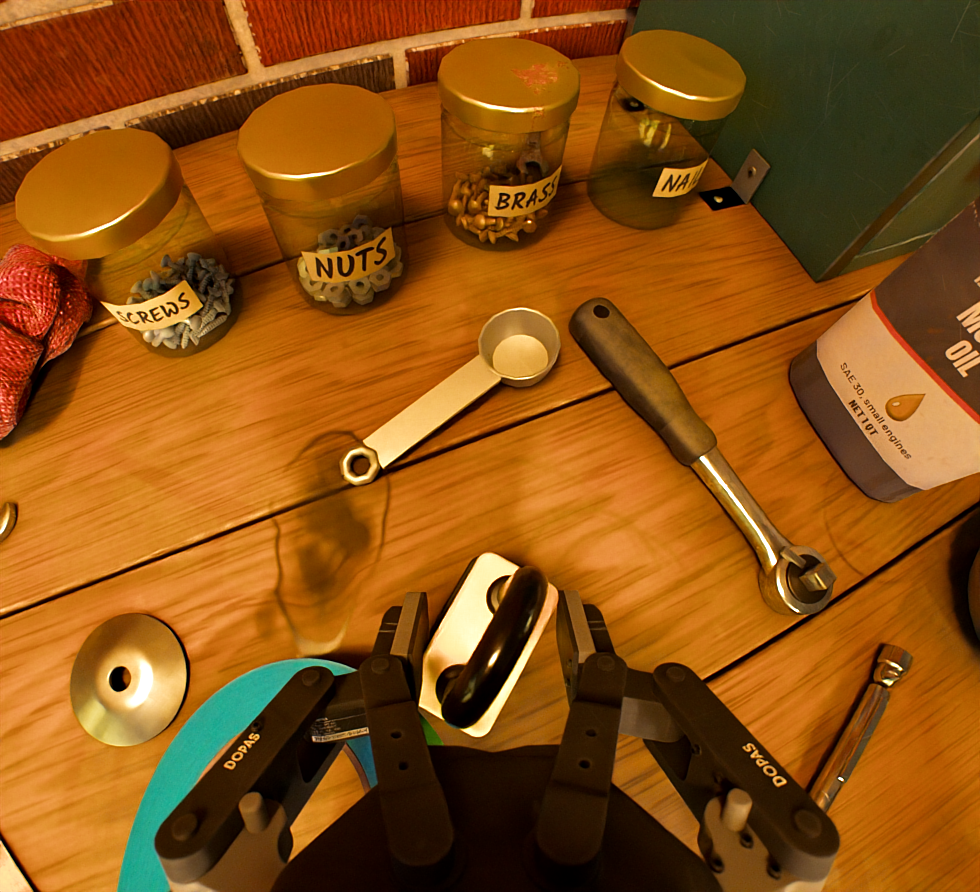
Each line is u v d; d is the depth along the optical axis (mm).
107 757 193
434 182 326
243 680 190
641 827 87
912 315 190
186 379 263
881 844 194
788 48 259
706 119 236
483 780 100
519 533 242
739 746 103
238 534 234
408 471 251
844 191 266
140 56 273
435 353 276
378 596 228
